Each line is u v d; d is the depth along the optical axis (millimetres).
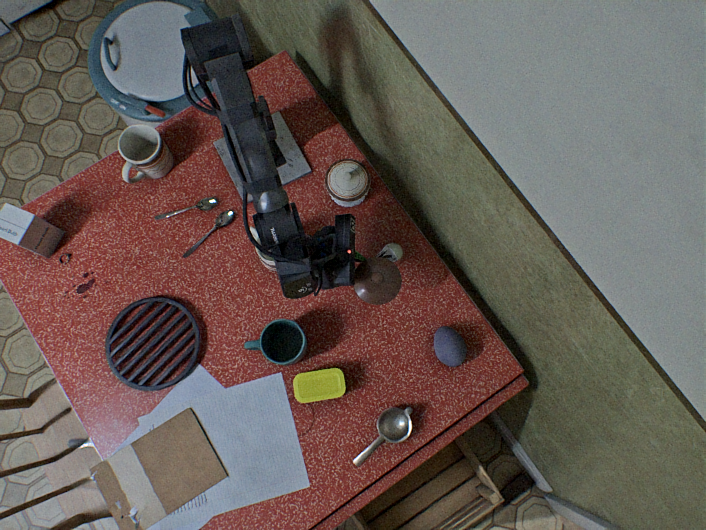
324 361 1098
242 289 1130
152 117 1387
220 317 1117
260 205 857
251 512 1038
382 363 1098
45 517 1735
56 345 1105
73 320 1116
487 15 582
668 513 963
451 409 1078
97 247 1149
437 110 820
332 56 1095
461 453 1766
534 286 889
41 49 2091
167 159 1151
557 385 1073
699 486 797
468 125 762
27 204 1169
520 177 721
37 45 2094
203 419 1073
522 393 1328
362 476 1052
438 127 853
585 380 935
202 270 1138
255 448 1061
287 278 894
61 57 2084
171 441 1060
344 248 976
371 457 1059
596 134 541
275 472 1052
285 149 1186
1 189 1970
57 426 1352
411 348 1104
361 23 878
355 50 968
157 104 1390
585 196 618
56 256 1144
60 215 1164
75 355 1101
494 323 1194
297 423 1073
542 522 1733
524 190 732
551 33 513
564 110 562
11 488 1754
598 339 800
